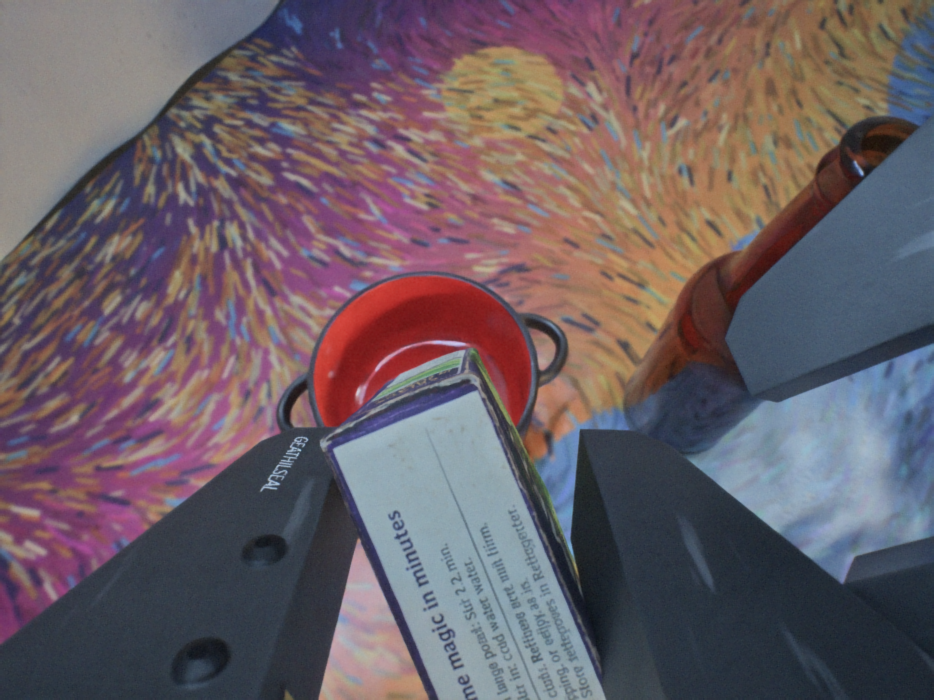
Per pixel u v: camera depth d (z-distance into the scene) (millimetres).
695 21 519
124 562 87
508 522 97
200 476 387
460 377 96
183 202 466
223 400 405
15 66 401
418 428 96
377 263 441
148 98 485
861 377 398
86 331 427
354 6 538
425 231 450
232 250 449
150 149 485
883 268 93
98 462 392
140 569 85
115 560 87
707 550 89
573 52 510
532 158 471
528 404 326
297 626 83
